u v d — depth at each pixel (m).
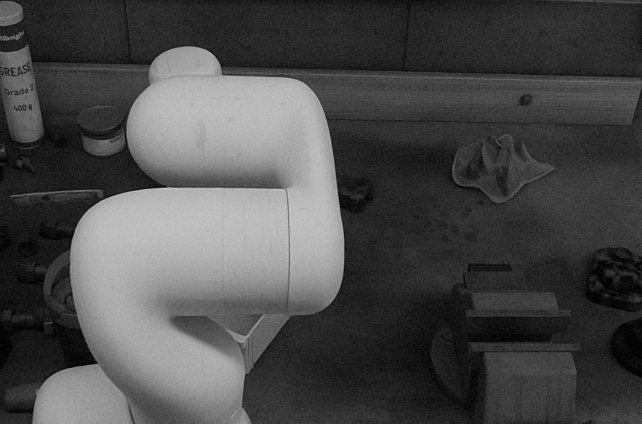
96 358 0.628
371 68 1.660
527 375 1.091
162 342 0.632
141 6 1.552
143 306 0.615
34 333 1.273
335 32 1.610
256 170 0.704
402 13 1.600
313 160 0.667
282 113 0.698
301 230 0.626
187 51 1.022
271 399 1.223
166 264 0.609
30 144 1.556
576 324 1.364
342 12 1.588
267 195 0.642
